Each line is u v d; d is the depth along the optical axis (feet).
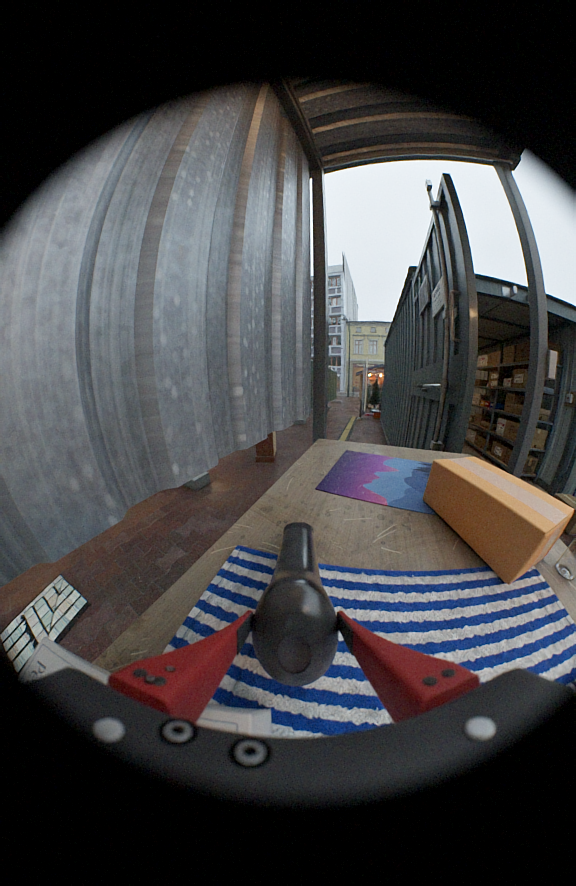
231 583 0.532
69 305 0.193
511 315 4.510
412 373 5.311
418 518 0.857
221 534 4.073
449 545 0.648
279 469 7.705
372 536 0.773
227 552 0.680
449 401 2.320
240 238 0.661
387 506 0.983
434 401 3.259
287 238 1.062
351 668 0.278
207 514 4.750
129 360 0.431
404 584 0.509
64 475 0.261
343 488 1.180
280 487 1.208
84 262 0.177
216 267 0.639
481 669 0.170
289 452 9.630
